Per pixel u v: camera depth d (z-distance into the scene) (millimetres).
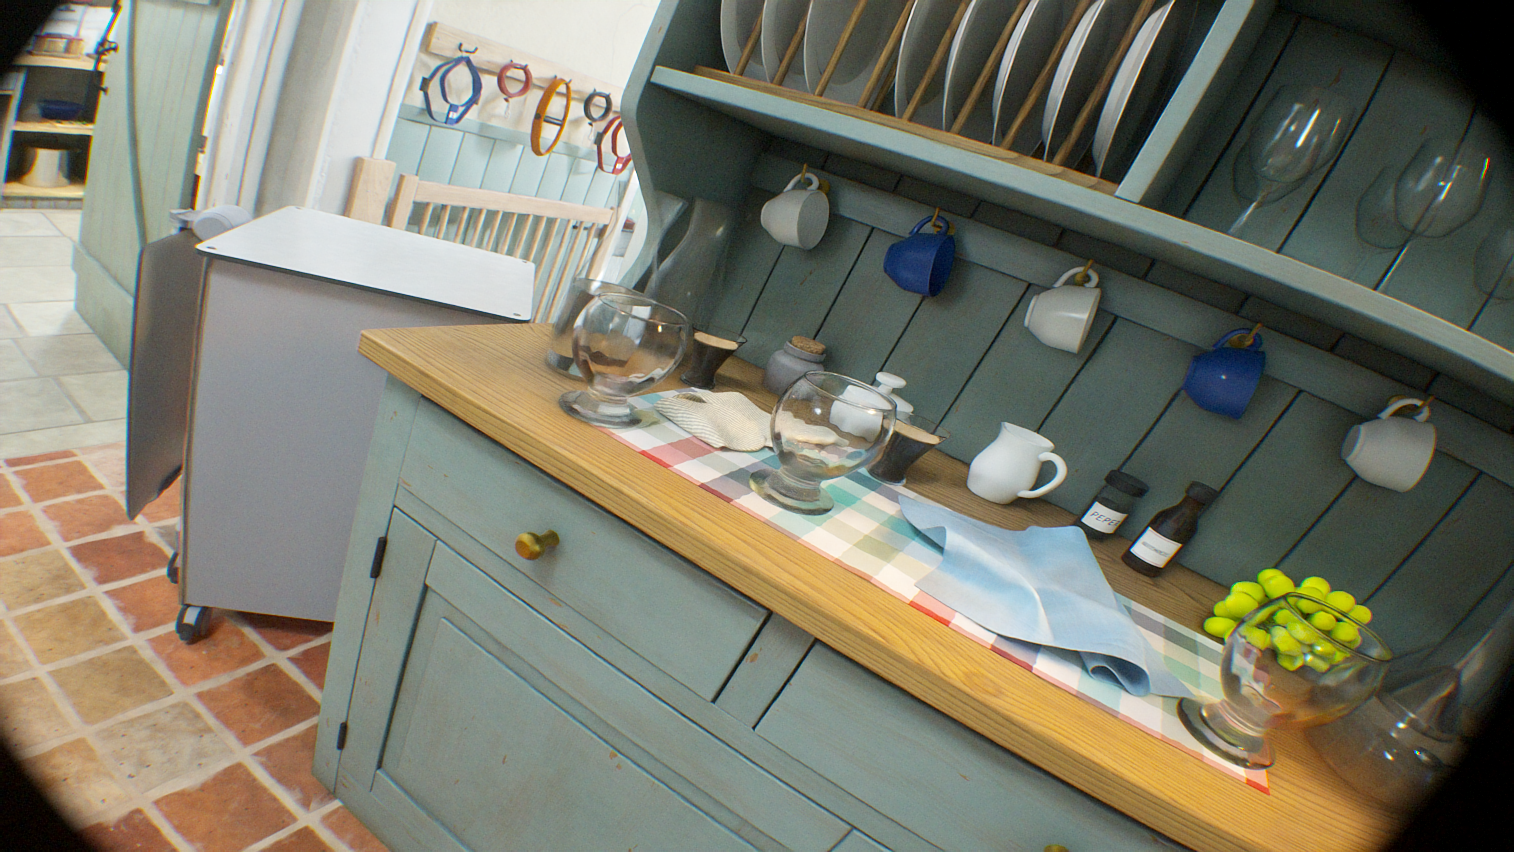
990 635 523
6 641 1010
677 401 721
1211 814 391
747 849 615
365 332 692
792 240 881
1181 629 636
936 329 900
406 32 1492
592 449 607
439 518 733
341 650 897
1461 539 655
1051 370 842
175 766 958
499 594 706
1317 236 682
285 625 1314
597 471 574
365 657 866
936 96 772
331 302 968
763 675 565
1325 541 726
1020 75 663
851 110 680
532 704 721
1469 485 648
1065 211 595
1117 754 427
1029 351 850
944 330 895
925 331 907
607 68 2185
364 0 1370
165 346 1062
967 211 855
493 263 1291
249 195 1549
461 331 778
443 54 1707
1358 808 429
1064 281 763
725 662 577
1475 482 642
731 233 1017
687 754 622
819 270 962
